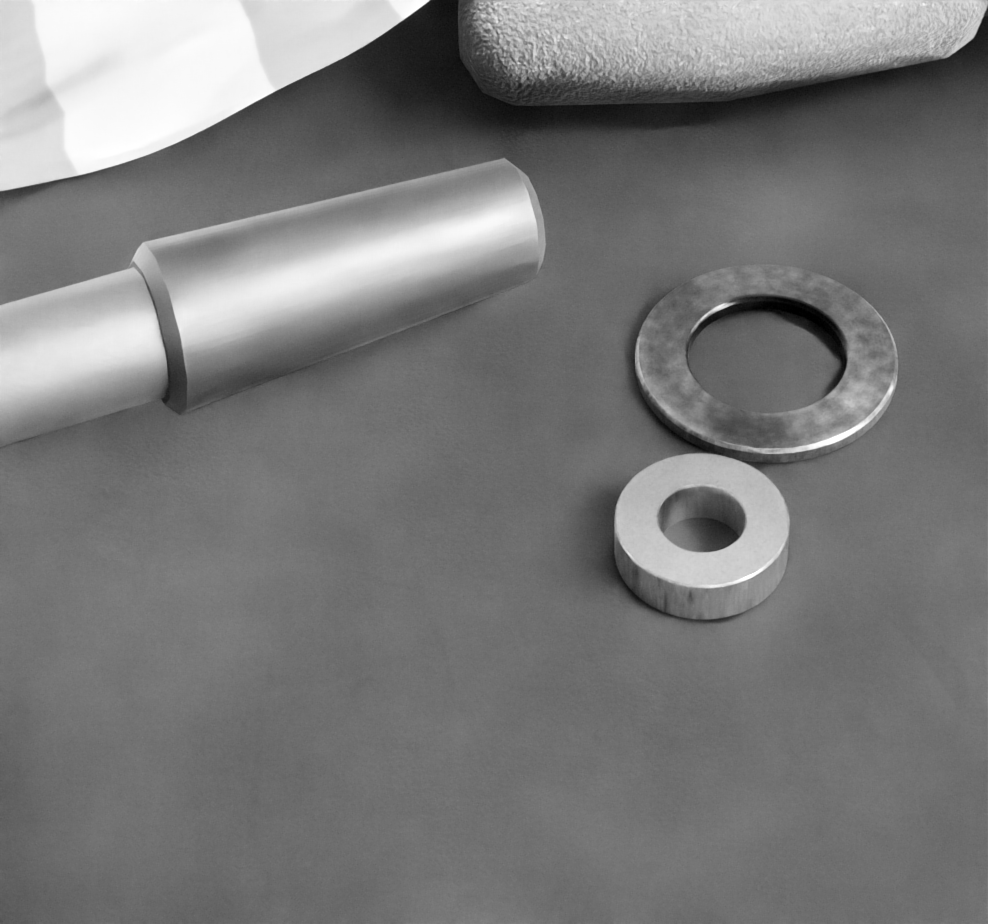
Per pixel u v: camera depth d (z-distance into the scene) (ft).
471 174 1.389
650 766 1.226
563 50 1.516
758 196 1.516
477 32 1.523
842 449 1.370
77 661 1.281
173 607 1.304
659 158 1.543
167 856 1.197
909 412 1.388
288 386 1.414
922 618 1.287
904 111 1.568
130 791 1.224
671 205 1.513
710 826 1.201
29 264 1.490
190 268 1.323
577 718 1.248
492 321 1.447
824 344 1.427
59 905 1.180
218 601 1.306
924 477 1.354
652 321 1.429
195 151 1.559
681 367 1.403
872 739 1.234
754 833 1.198
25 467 1.376
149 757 1.238
